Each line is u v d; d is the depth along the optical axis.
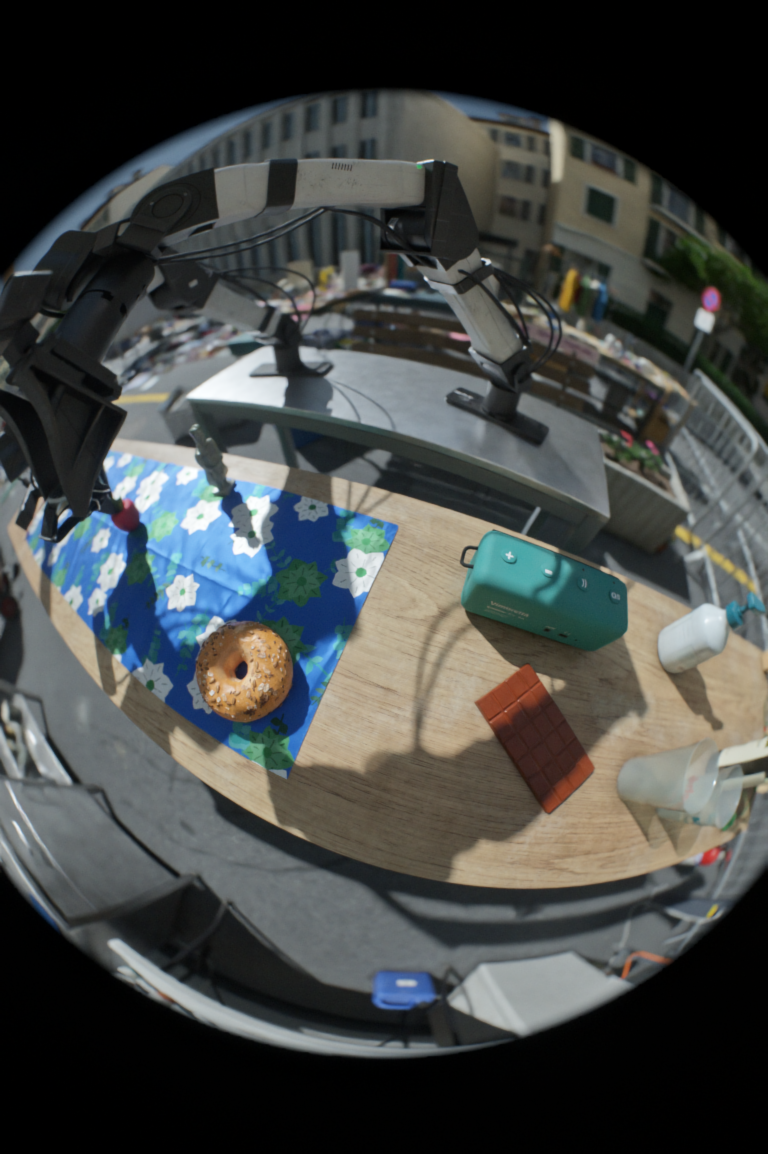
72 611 0.316
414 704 0.287
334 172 0.074
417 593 0.348
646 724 0.256
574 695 0.285
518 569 0.273
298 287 3.923
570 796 0.227
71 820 0.391
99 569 0.355
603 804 0.214
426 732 0.273
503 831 0.215
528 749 0.255
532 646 0.316
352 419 0.465
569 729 0.260
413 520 0.401
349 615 0.333
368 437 0.485
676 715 0.254
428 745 0.266
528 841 0.205
